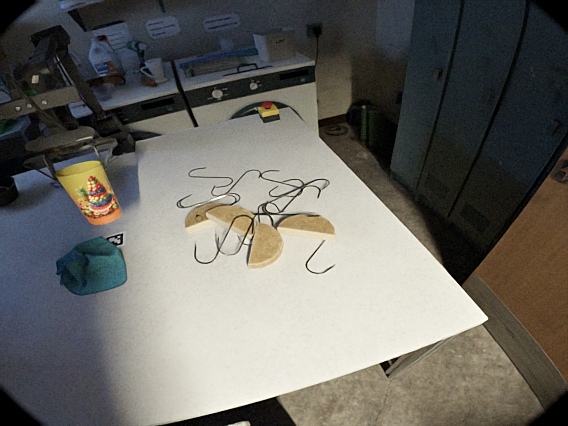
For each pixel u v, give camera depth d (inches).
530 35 32.64
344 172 35.86
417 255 25.98
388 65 91.72
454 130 54.17
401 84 90.03
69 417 18.15
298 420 44.26
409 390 45.73
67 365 21.35
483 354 48.23
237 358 21.01
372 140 95.03
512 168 45.24
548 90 34.34
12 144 81.62
